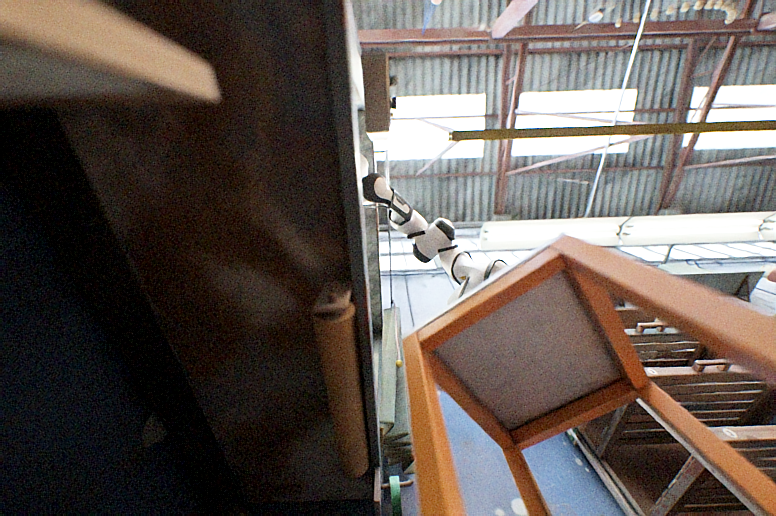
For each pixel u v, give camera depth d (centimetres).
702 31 400.1
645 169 519.3
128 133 46.4
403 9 463.9
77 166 48.5
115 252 55.7
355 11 463.5
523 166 526.8
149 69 17.8
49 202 51.1
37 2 12.1
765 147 526.2
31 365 52.3
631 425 109.1
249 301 61.5
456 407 145.6
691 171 536.7
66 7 13.2
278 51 41.9
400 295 266.3
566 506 103.3
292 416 78.8
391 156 522.8
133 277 58.2
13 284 50.2
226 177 49.8
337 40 38.8
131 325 63.7
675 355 124.8
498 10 465.5
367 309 59.1
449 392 57.9
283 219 53.4
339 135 44.1
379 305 187.3
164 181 49.9
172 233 54.2
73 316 59.6
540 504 55.1
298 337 66.2
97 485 63.2
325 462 88.9
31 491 51.7
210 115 45.5
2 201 49.2
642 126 201.3
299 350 68.0
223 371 70.6
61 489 56.3
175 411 76.8
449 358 58.6
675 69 490.4
